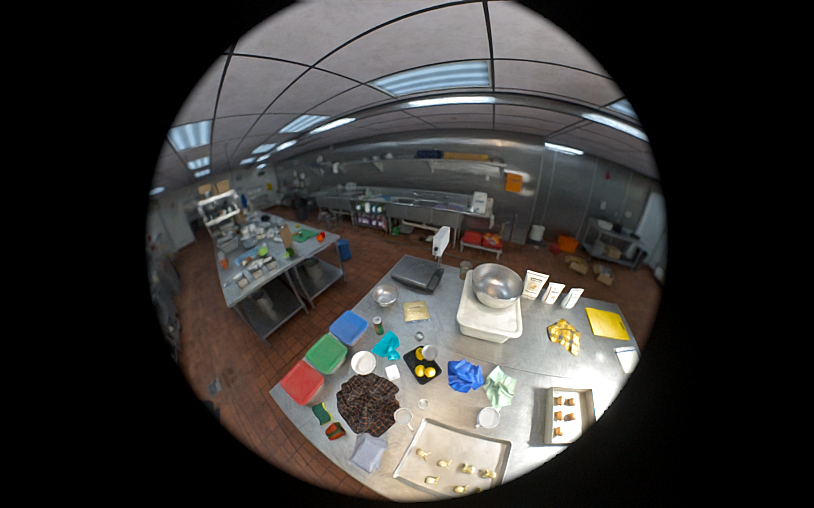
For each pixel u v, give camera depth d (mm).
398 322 1051
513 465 232
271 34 297
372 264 3166
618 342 515
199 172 2557
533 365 658
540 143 2349
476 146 3022
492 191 3275
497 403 522
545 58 487
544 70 618
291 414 452
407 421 503
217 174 4466
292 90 1005
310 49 542
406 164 3963
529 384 567
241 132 1523
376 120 2378
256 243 2127
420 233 4348
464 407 545
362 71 973
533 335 835
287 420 795
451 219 3281
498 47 552
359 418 501
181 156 1026
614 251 2310
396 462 328
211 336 1287
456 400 584
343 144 4578
